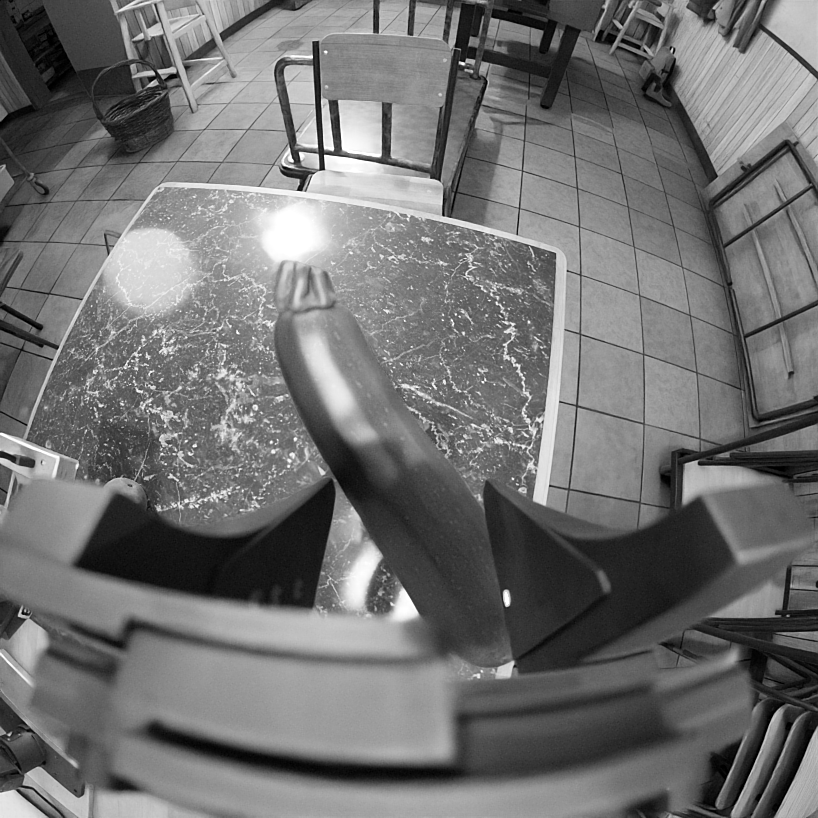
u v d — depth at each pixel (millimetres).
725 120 1576
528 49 2183
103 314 439
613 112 1947
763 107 1207
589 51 2347
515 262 505
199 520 373
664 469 1142
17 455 186
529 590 92
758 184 1305
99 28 1164
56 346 1091
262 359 435
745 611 897
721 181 1576
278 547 86
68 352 418
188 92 1540
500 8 2347
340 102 1279
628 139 1843
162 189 517
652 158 1807
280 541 88
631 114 1980
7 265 773
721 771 739
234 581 63
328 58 657
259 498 386
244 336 442
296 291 117
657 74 2102
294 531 98
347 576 369
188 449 395
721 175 1574
